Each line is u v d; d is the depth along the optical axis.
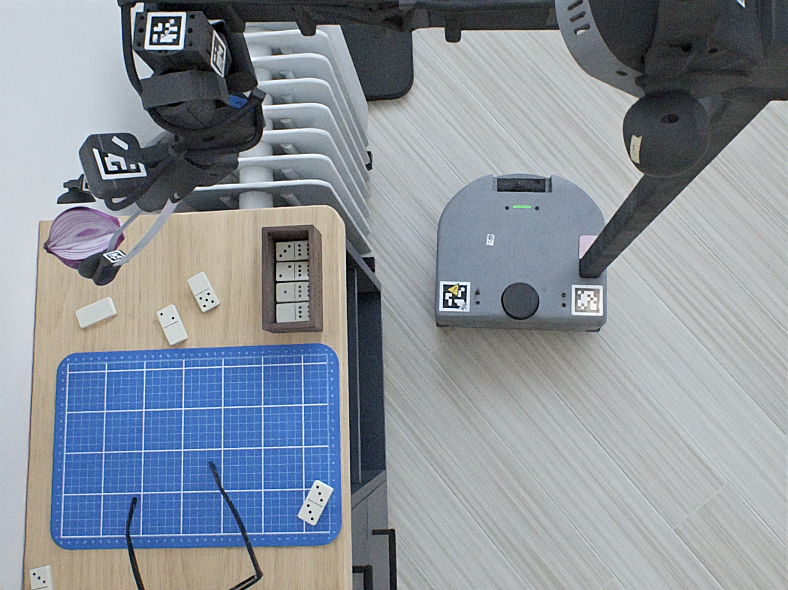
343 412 0.924
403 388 1.666
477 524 1.607
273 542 0.902
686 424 1.600
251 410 0.930
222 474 0.920
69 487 0.935
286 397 0.928
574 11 0.385
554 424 1.625
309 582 0.894
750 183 1.669
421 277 1.701
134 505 0.915
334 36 1.267
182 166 0.691
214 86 0.601
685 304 1.640
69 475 0.937
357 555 1.117
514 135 1.734
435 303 1.533
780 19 0.498
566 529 1.589
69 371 0.958
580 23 0.384
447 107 1.760
